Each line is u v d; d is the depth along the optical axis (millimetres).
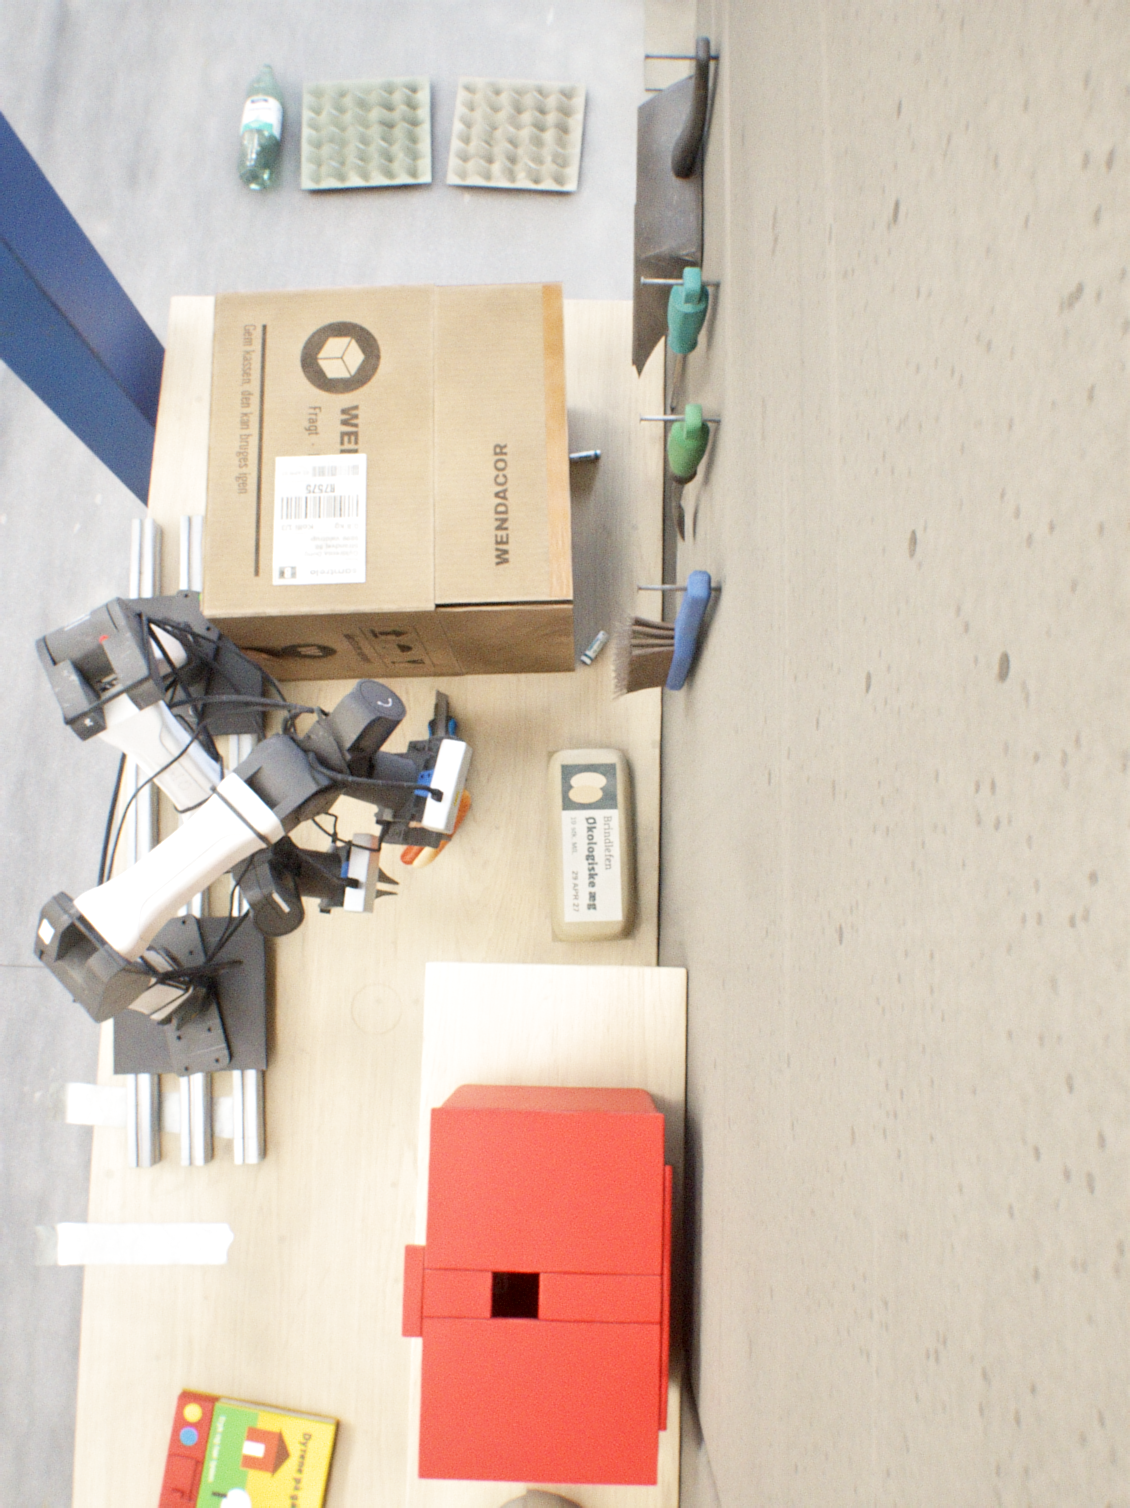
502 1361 803
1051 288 227
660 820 1457
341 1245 1354
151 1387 1325
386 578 1185
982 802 264
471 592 1181
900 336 344
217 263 2525
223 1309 1341
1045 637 229
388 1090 1385
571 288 2509
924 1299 294
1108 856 198
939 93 304
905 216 339
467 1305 810
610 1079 990
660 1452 936
